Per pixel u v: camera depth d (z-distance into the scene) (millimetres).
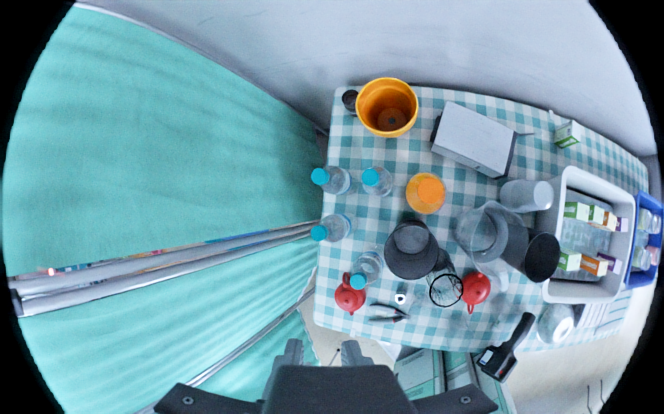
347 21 365
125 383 216
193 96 397
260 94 688
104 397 145
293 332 1089
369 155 590
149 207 273
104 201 197
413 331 568
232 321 590
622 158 227
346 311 638
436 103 514
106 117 197
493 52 330
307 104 923
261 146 637
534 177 425
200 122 415
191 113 388
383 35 399
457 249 520
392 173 572
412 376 886
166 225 302
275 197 640
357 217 612
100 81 170
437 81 561
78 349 114
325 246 649
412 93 422
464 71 460
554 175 396
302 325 1184
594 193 291
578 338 326
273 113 748
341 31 405
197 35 369
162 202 300
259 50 490
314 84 717
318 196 946
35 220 74
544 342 381
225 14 314
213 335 513
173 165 332
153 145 294
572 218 289
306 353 1124
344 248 629
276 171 680
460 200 512
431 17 297
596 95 201
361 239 611
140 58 249
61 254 113
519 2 144
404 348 1139
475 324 501
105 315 177
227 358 667
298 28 398
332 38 437
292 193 747
